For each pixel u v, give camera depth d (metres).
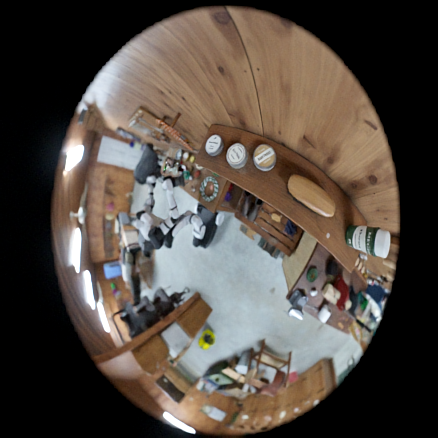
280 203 0.308
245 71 0.117
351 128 0.054
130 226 2.667
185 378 3.262
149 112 0.424
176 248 2.513
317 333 1.056
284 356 1.315
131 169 3.577
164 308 1.532
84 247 1.400
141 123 0.644
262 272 1.660
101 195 2.457
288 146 0.281
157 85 0.192
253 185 0.343
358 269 0.322
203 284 2.175
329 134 0.119
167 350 0.888
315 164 0.246
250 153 0.344
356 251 0.167
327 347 0.790
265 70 0.095
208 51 0.081
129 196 4.030
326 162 0.195
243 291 1.798
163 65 0.106
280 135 0.261
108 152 2.108
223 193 1.092
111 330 1.566
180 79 0.174
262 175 0.330
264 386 0.647
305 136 0.189
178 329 1.321
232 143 0.372
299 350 1.176
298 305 0.603
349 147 0.088
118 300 3.151
